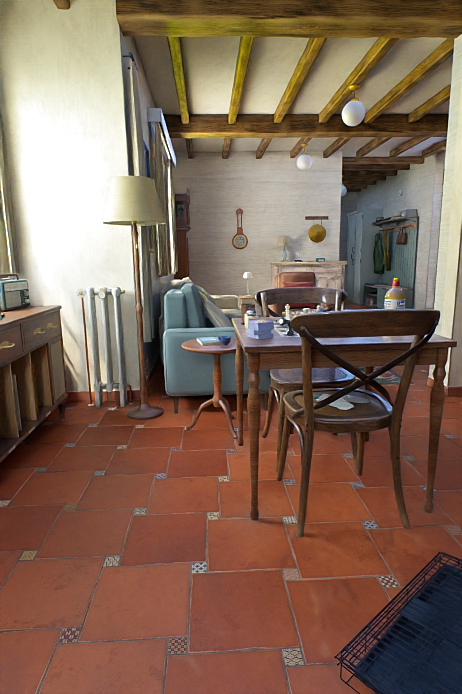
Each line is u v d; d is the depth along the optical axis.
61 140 3.032
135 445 2.576
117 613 1.349
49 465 2.344
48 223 3.135
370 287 9.833
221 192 7.344
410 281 8.383
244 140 6.570
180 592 1.431
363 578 1.479
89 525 1.802
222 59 3.899
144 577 1.501
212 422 2.920
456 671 1.040
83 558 1.602
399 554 1.595
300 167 6.430
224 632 1.274
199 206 7.370
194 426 2.855
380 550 1.619
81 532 1.756
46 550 1.650
